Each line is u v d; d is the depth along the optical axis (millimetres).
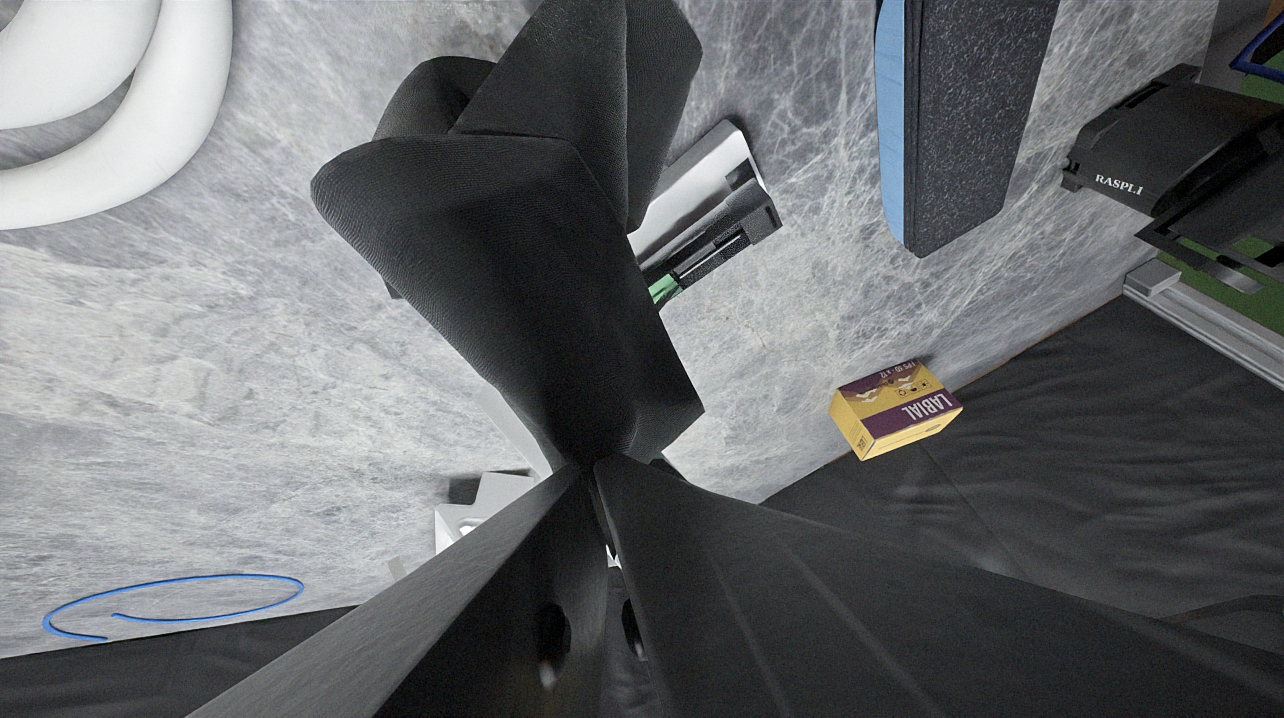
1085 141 238
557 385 58
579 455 57
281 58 119
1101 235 342
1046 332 488
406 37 124
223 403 214
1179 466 406
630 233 174
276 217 152
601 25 96
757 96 168
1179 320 406
